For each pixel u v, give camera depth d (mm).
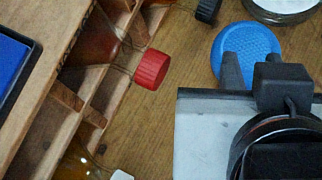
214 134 311
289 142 270
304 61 551
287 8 527
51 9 368
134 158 551
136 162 549
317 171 252
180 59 568
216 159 317
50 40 363
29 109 354
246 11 570
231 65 429
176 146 317
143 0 478
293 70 321
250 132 284
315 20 559
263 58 494
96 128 549
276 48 496
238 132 306
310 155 259
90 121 495
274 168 255
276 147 265
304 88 306
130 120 560
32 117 359
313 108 321
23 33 366
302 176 251
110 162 553
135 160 550
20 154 450
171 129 552
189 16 577
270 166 256
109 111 552
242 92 345
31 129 454
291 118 289
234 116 308
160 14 568
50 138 450
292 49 555
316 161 256
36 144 451
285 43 558
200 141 313
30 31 366
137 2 468
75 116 452
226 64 432
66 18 365
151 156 549
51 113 455
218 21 572
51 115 455
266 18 552
